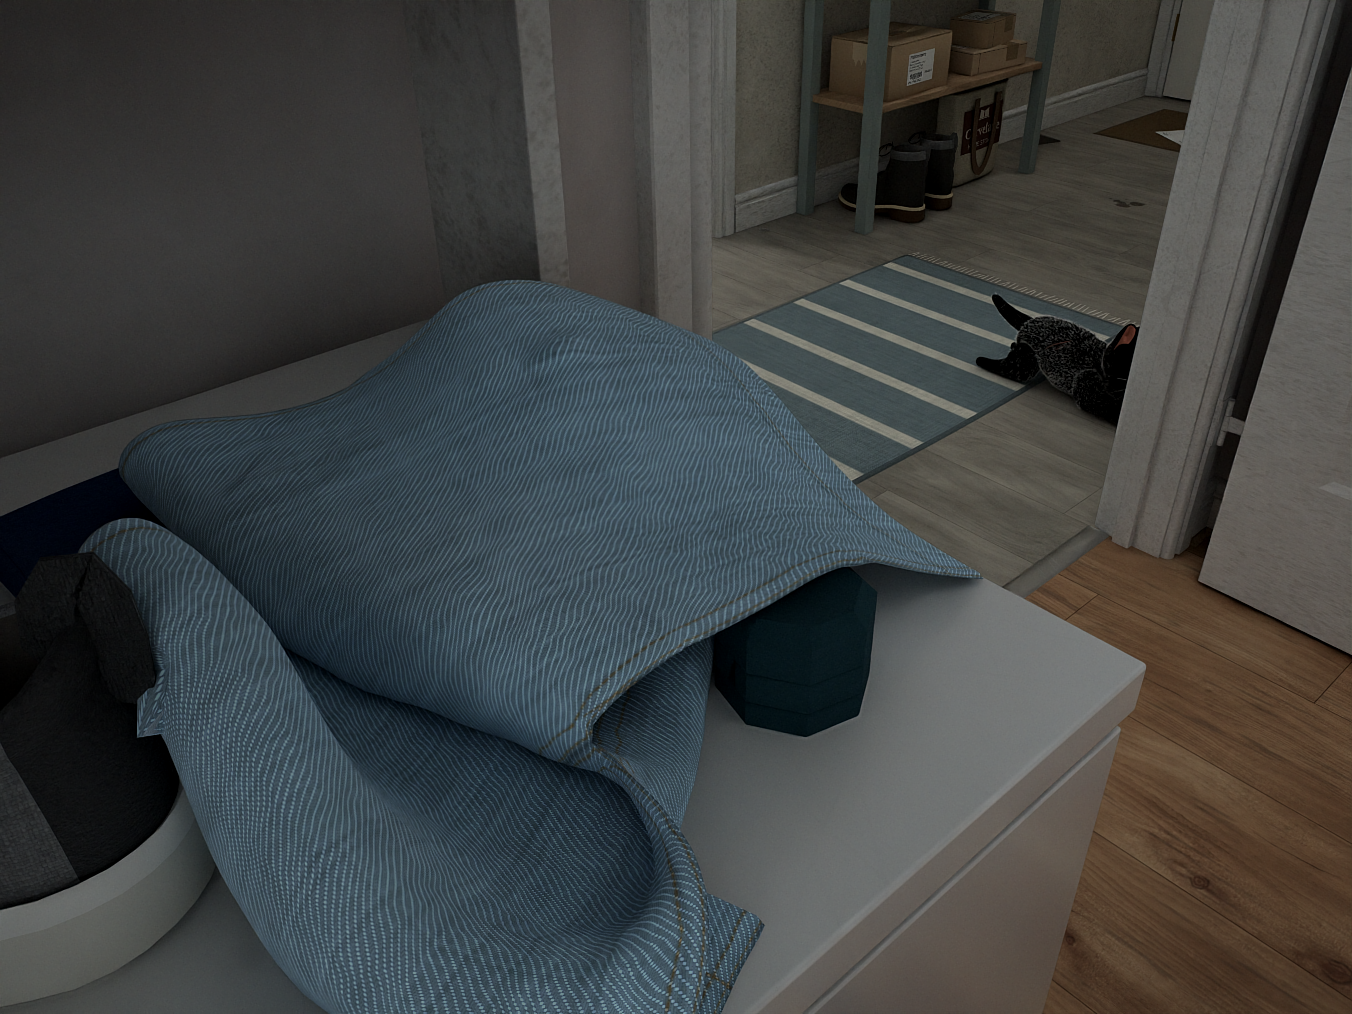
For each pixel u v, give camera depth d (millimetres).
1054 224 2933
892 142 2935
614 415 412
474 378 414
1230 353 1501
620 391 421
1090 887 1195
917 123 3272
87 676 258
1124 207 3037
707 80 696
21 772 249
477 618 327
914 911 329
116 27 481
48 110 477
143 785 273
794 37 2803
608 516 370
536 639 317
